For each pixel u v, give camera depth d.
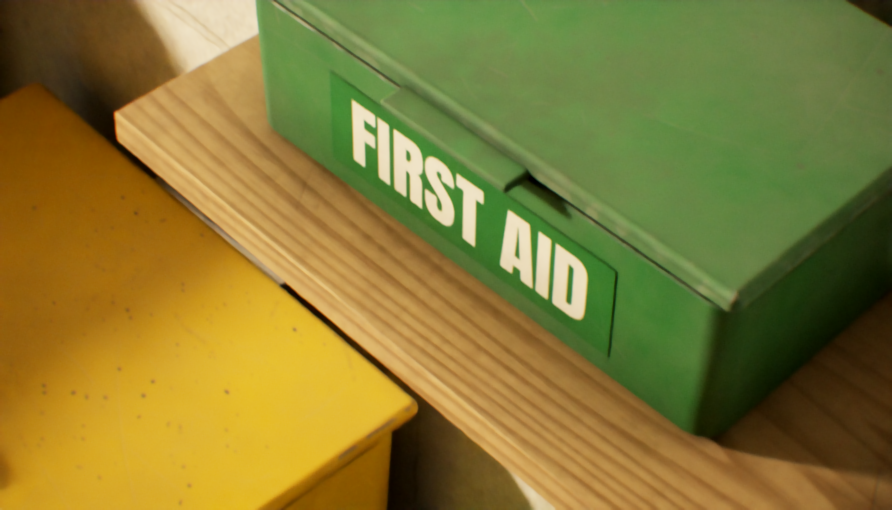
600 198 0.804
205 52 1.442
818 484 0.831
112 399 1.379
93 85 1.601
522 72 0.853
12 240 1.478
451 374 0.866
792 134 0.832
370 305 0.891
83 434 1.358
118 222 1.493
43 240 1.478
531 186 0.830
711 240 0.789
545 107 0.839
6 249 1.471
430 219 0.898
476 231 0.876
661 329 0.816
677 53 0.864
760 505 0.823
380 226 0.924
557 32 0.871
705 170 0.816
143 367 1.399
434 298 0.895
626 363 0.846
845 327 0.890
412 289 0.898
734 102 0.844
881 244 0.859
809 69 0.860
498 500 1.433
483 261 0.885
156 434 1.360
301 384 1.393
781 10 0.886
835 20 0.883
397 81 0.857
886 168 0.820
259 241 0.922
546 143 0.824
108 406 1.375
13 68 1.699
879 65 0.863
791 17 0.883
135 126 0.965
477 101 0.840
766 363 0.834
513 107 0.838
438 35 0.868
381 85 0.871
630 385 0.853
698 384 0.818
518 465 0.846
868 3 0.950
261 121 0.969
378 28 0.870
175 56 1.478
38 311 1.431
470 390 0.860
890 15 0.943
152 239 1.482
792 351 0.850
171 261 1.468
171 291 1.448
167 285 1.452
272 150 0.956
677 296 0.797
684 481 0.830
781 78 0.855
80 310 1.433
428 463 1.484
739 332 0.795
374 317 0.887
